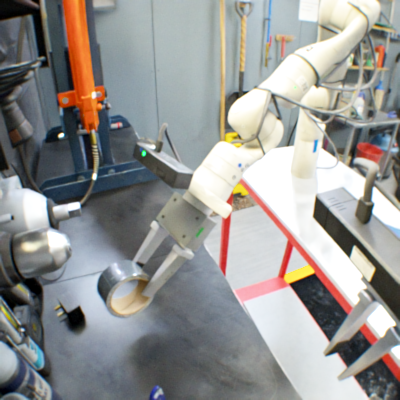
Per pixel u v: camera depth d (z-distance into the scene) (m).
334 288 0.650
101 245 0.767
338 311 1.756
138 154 0.453
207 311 0.603
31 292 0.629
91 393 0.449
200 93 2.125
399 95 2.970
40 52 0.429
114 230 0.817
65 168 1.121
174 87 2.026
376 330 0.523
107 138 0.957
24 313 0.482
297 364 1.188
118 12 1.596
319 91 0.836
